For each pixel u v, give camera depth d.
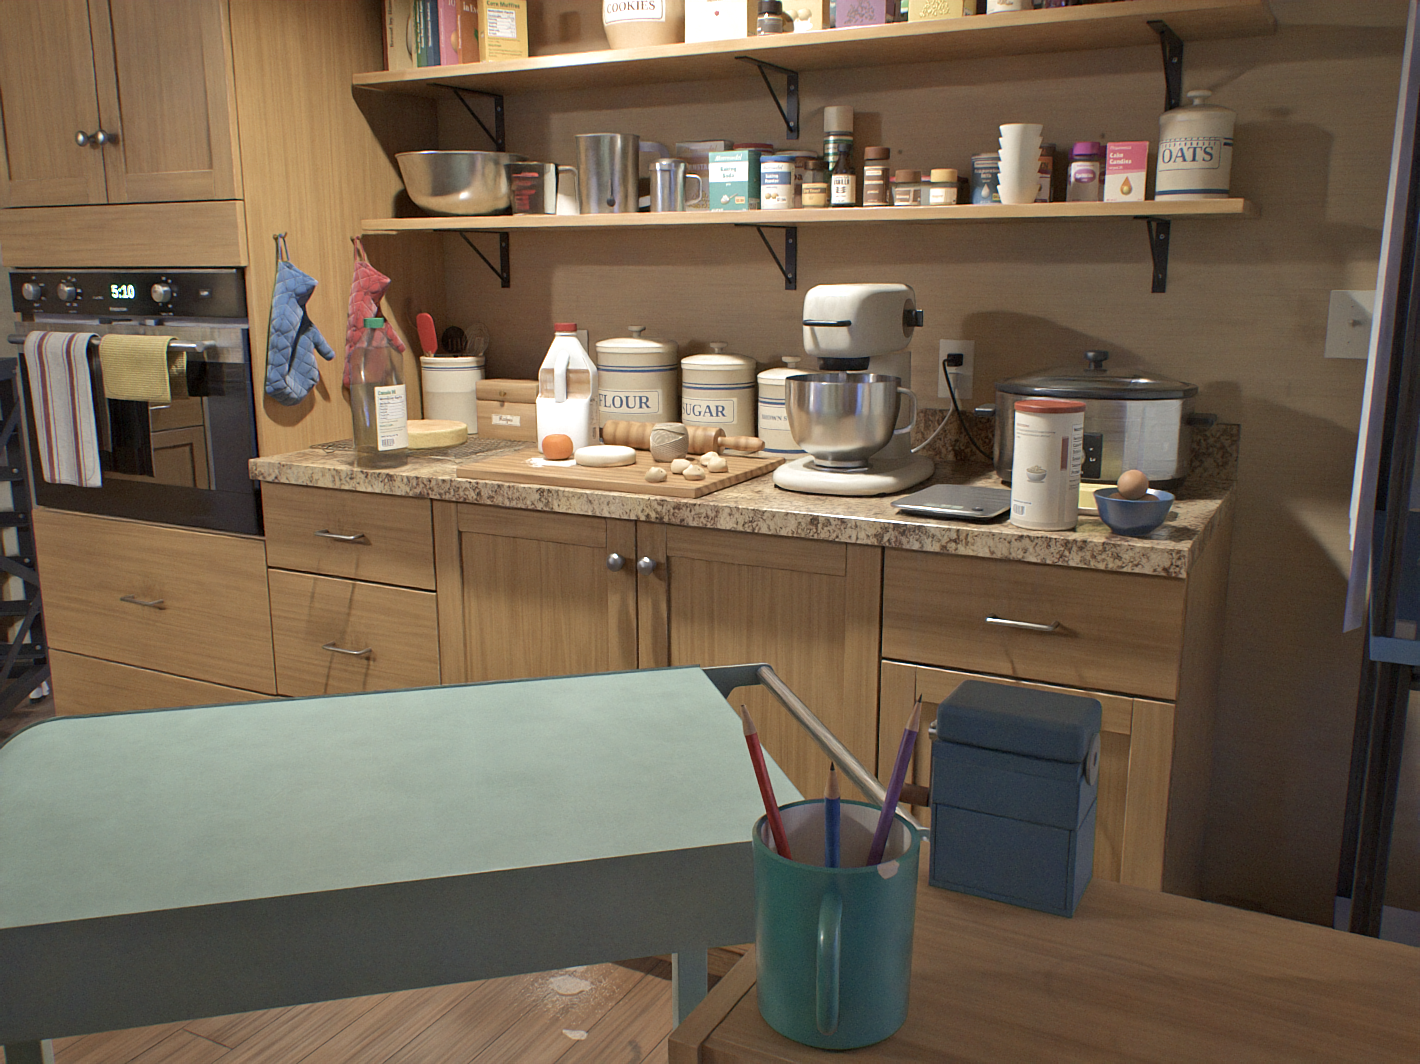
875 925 0.616
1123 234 2.300
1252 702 2.349
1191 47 2.190
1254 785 2.376
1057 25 2.031
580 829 1.154
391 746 1.354
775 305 2.649
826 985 0.580
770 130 2.580
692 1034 0.647
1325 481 2.221
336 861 1.094
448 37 2.668
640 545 2.181
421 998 2.296
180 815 1.186
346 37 2.682
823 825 0.688
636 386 2.613
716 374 2.538
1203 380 2.283
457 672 2.435
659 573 2.174
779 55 2.316
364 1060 2.117
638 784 1.253
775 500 2.097
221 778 1.271
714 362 2.534
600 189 2.503
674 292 2.755
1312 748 2.315
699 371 2.548
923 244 2.477
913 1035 0.646
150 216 2.592
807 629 2.068
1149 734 1.830
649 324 2.800
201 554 2.715
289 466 2.507
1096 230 2.320
